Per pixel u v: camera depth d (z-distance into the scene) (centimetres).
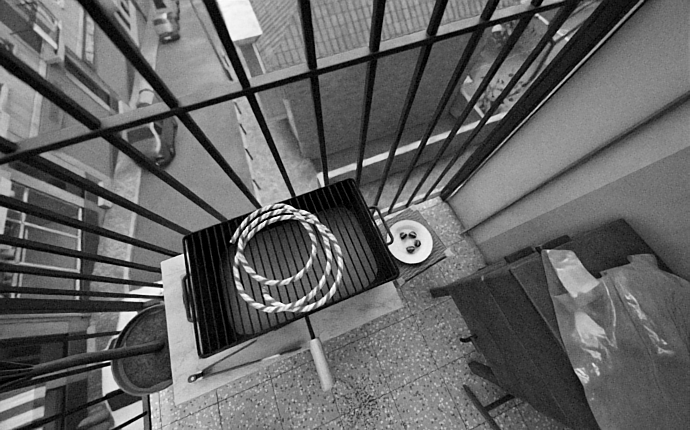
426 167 965.6
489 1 34.3
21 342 58.1
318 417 89.9
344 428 88.6
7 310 57.2
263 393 93.1
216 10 23.3
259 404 91.7
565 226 71.1
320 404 91.5
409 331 100.8
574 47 52.8
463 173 101.4
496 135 79.5
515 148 77.5
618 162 54.5
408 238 86.4
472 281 69.4
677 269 51.6
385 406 91.0
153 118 30.0
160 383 72.9
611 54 49.6
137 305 93.9
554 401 54.5
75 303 72.2
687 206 47.1
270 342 53.0
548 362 52.0
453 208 121.5
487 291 63.9
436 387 93.1
